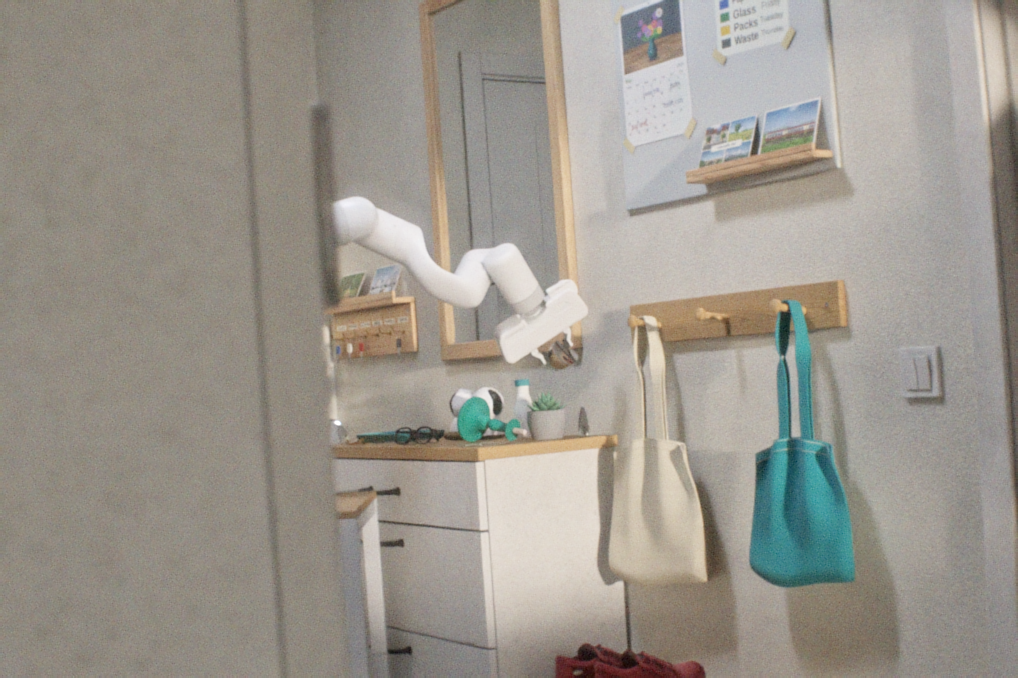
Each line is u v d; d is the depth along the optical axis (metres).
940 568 2.460
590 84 3.224
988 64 2.328
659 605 3.108
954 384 2.419
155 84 0.465
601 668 2.797
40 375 0.440
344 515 2.783
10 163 0.438
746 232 2.831
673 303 2.998
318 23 4.322
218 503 0.470
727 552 2.920
